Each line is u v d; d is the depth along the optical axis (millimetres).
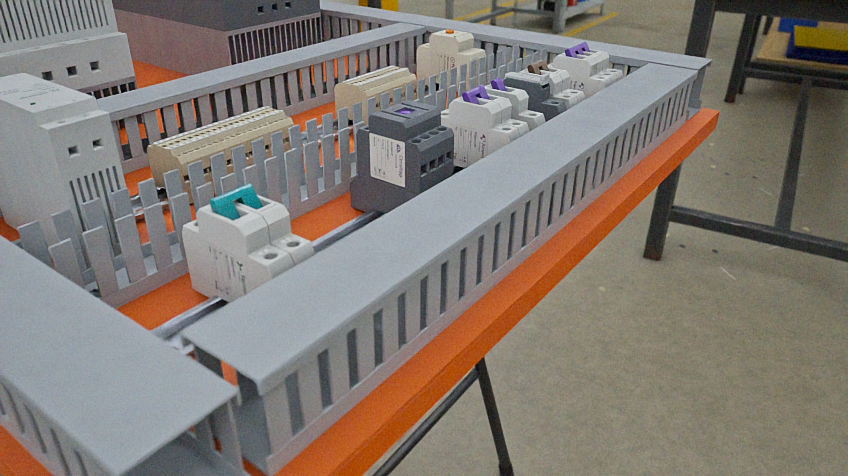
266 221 379
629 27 5095
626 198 563
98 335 294
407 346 367
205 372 273
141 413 252
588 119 560
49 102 413
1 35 597
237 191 389
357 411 337
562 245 489
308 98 759
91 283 435
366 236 376
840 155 2781
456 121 582
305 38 921
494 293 432
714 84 3716
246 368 275
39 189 438
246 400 340
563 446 1352
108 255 398
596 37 4769
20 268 343
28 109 401
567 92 658
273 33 872
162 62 920
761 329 1706
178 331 392
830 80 3154
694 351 1625
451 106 578
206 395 261
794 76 3221
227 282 399
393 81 717
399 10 5650
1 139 445
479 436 1374
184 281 442
